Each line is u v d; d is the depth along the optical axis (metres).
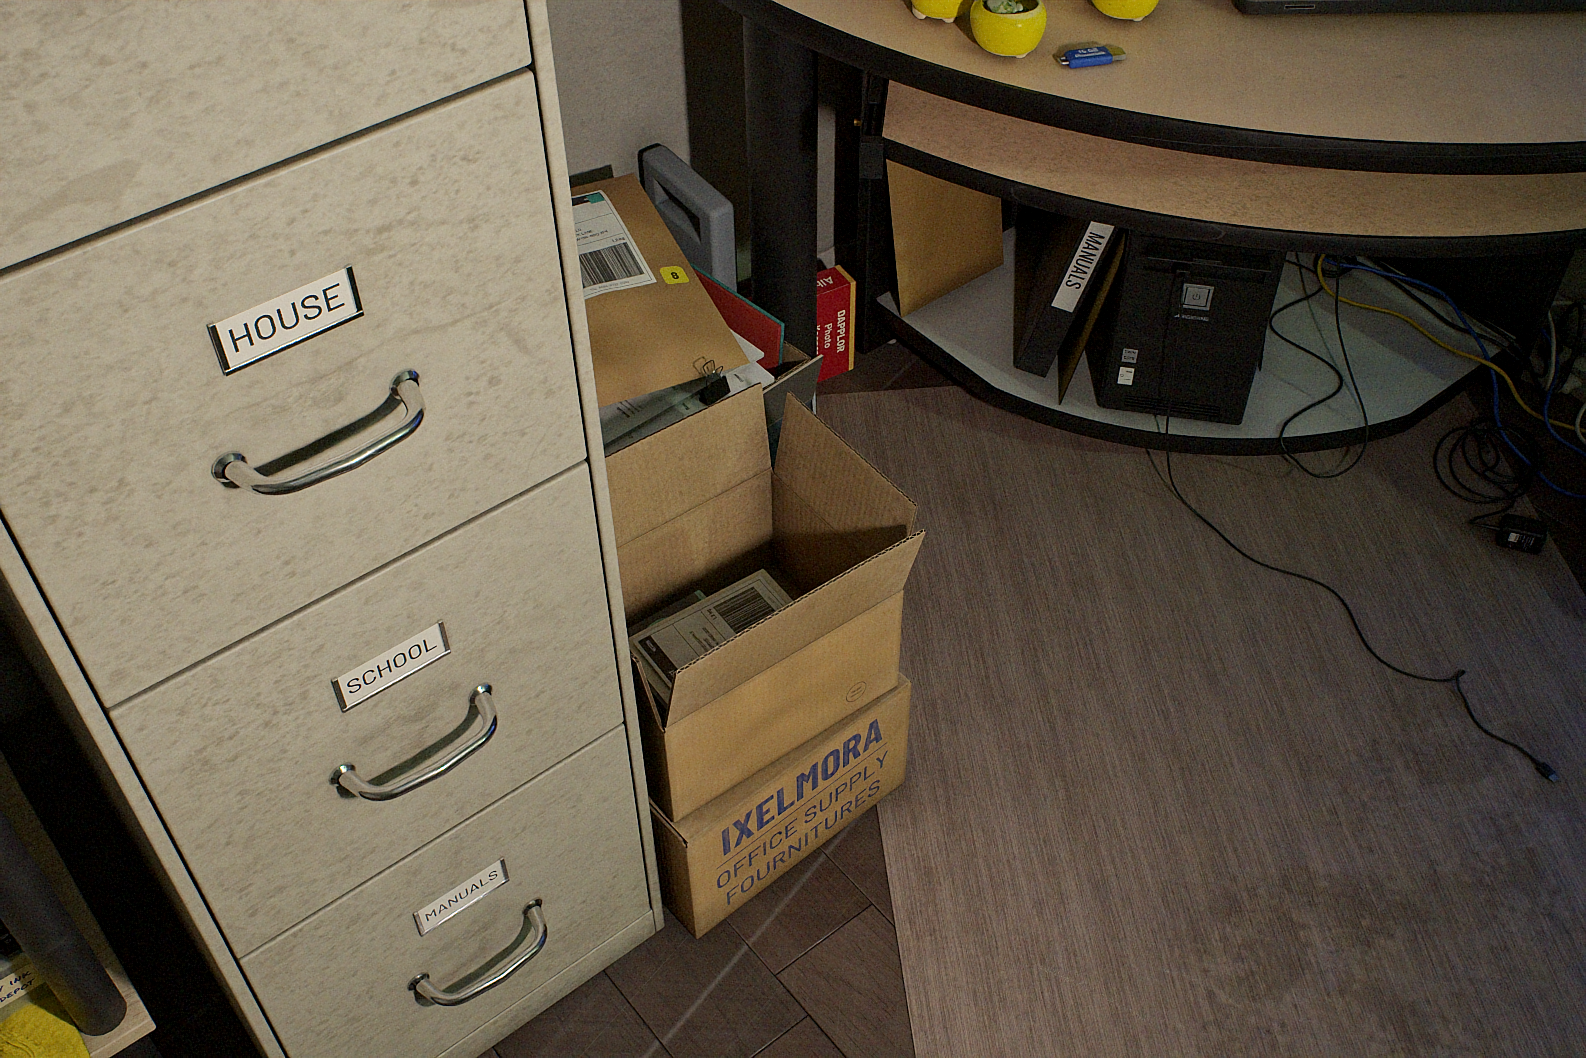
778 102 1.615
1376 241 1.341
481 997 1.444
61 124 0.740
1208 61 1.310
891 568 1.405
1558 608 1.881
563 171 0.951
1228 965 1.562
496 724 1.165
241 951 1.181
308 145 0.830
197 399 0.876
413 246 0.911
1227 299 1.819
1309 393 2.003
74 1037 1.300
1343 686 1.801
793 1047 1.508
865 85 1.463
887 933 1.591
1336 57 1.314
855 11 1.372
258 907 1.164
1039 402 1.994
